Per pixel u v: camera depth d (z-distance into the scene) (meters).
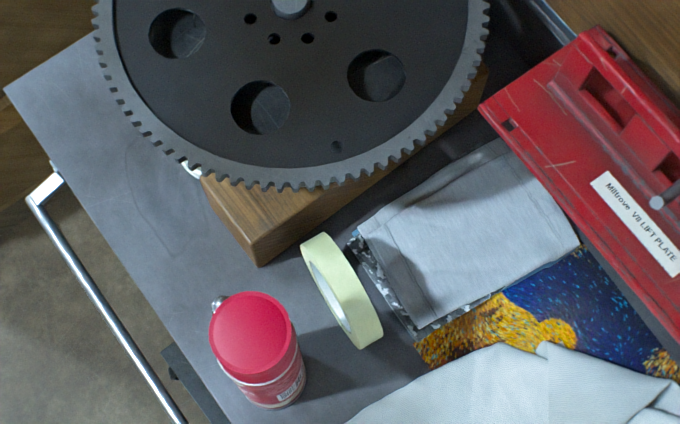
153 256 0.948
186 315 0.928
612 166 0.761
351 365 0.910
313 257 0.834
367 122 0.777
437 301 0.908
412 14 0.808
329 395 0.901
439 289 0.916
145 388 1.751
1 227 1.822
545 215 0.940
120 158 0.982
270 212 0.867
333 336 0.919
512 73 1.007
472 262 0.925
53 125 0.995
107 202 0.967
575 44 0.723
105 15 0.808
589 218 0.745
